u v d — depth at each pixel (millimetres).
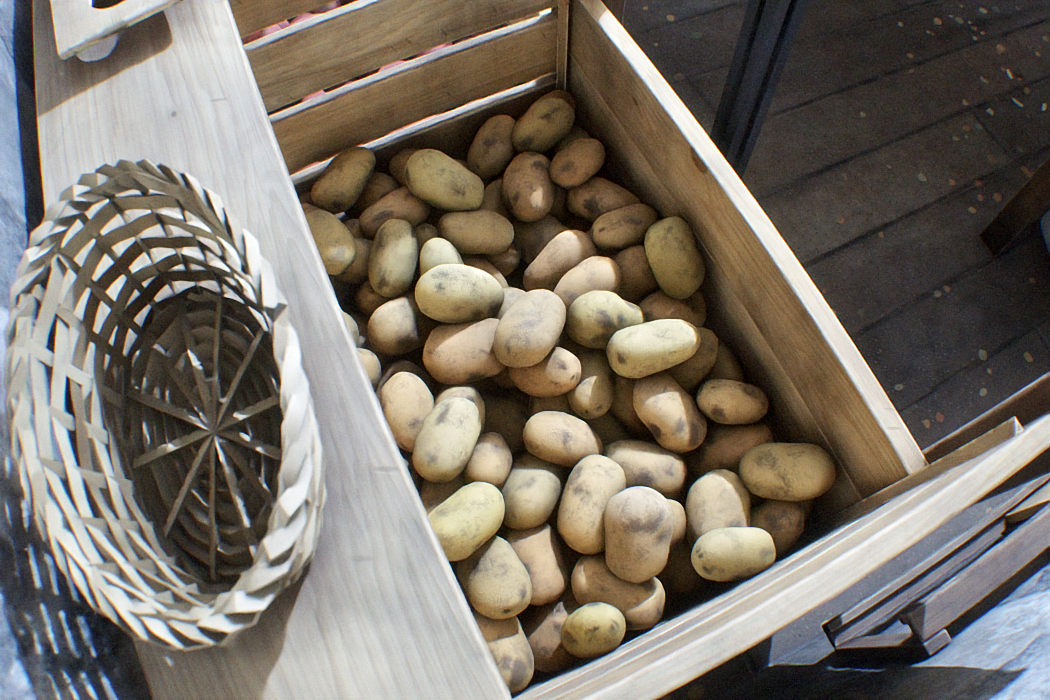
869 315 1303
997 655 503
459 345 751
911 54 1579
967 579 635
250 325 397
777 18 775
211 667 327
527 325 708
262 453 364
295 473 268
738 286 738
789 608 366
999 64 1575
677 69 1548
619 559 664
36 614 301
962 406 1226
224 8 512
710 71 1546
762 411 741
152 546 323
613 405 795
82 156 458
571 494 708
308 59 727
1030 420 436
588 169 857
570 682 508
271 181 442
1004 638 529
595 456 725
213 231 338
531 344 700
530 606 880
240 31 655
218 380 378
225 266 376
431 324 829
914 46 1591
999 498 1153
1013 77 1558
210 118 466
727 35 1593
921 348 1273
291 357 288
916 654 632
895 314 1302
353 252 784
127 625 247
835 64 1559
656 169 805
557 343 797
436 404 760
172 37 501
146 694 363
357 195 850
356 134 861
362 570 348
